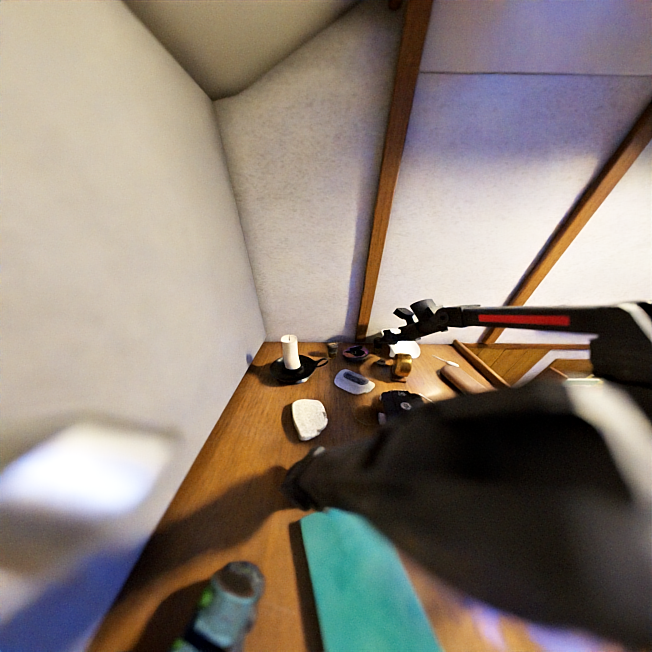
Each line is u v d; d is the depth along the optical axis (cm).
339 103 38.8
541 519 5.3
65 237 17.7
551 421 9.9
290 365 56.7
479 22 32.5
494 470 9.7
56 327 17.2
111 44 20.9
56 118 16.9
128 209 23.1
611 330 23.8
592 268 59.4
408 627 21.9
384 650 20.7
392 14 32.6
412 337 57.5
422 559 8.4
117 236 22.0
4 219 14.3
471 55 34.7
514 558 5.0
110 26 20.8
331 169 45.3
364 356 66.8
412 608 23.0
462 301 67.1
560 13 31.8
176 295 30.8
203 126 36.3
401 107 37.8
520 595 5.4
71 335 18.3
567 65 35.4
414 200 48.9
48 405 16.9
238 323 52.8
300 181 46.7
